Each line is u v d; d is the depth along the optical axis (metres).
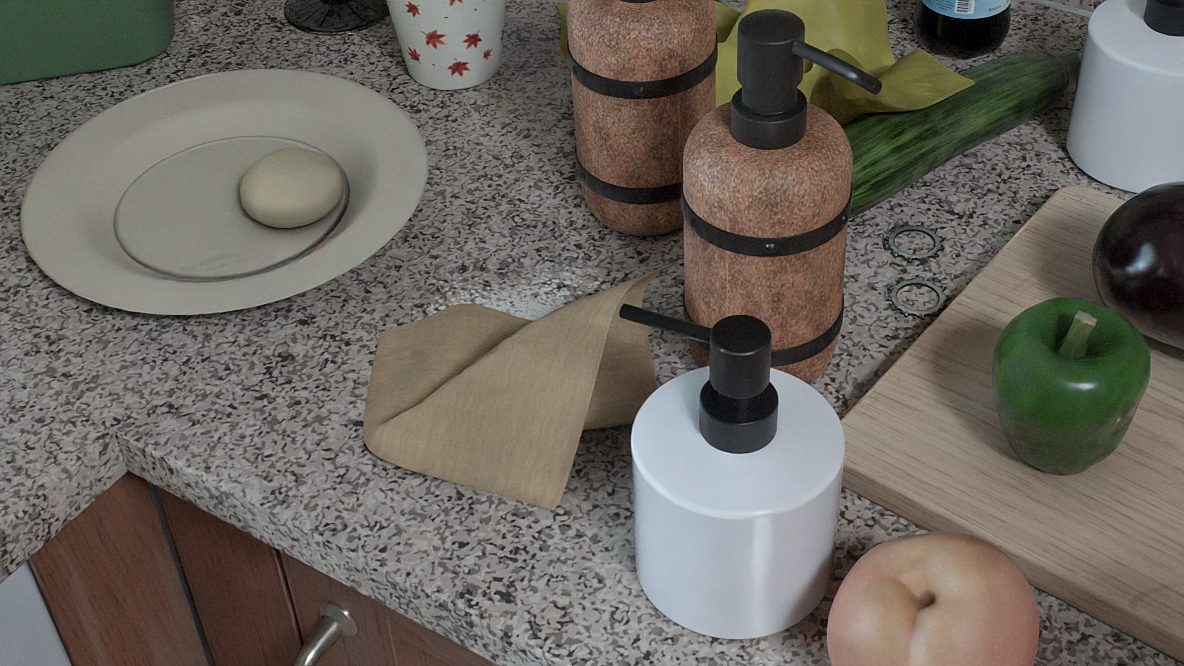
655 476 0.623
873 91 0.633
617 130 0.806
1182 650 0.638
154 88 0.950
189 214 0.885
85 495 0.766
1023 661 0.584
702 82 0.800
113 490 0.829
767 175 0.674
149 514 0.861
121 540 0.849
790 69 0.661
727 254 0.701
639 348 0.765
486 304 0.824
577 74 0.801
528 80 0.980
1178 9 0.821
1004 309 0.780
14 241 0.881
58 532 0.759
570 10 0.793
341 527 0.717
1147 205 0.720
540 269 0.845
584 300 0.737
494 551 0.703
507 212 0.883
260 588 0.858
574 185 0.899
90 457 0.759
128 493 0.840
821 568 0.653
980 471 0.702
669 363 0.787
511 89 0.973
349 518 0.720
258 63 1.006
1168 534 0.671
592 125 0.815
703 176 0.687
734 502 0.610
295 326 0.819
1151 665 0.645
